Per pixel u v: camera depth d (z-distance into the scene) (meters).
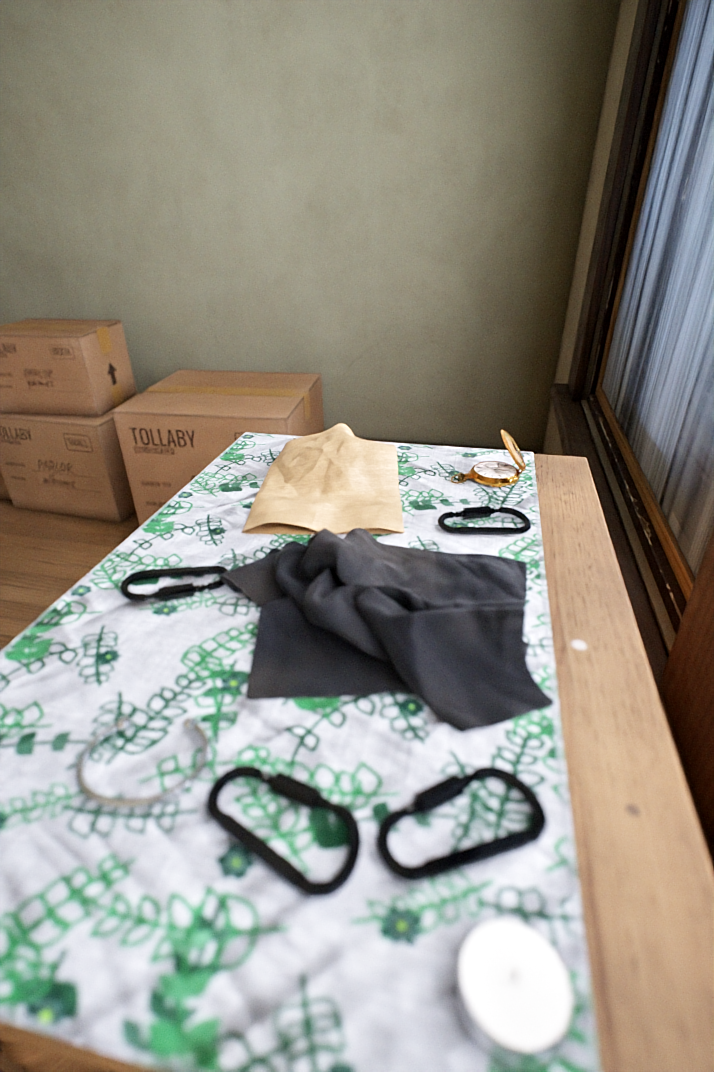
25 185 1.755
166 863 0.247
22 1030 0.207
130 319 1.890
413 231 1.568
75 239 1.801
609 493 0.805
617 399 1.069
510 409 1.747
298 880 0.234
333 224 1.606
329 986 0.208
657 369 0.756
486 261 1.563
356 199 1.562
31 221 1.806
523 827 0.258
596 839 0.254
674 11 0.853
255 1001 0.205
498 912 0.228
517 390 1.714
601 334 1.082
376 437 1.895
